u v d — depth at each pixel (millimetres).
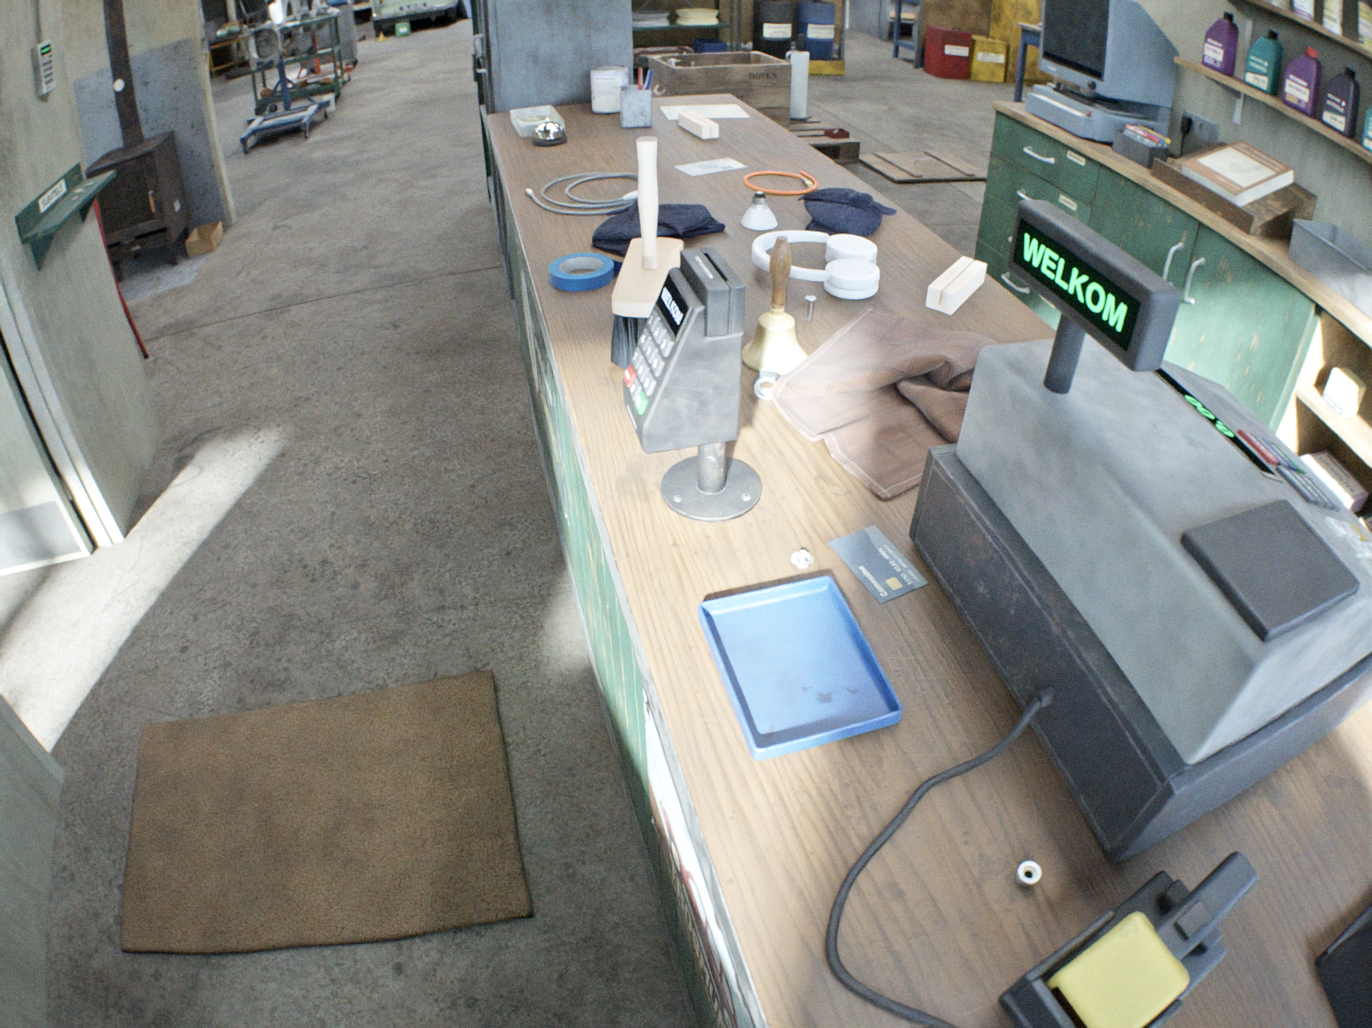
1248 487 472
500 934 1345
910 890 491
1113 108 2259
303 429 2557
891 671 633
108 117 3493
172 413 2671
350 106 6614
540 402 1880
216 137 3903
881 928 472
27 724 1598
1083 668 507
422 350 2927
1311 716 456
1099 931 416
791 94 4863
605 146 1728
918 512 715
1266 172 1711
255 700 1728
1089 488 503
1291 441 1776
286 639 1873
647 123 1858
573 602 1980
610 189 1489
